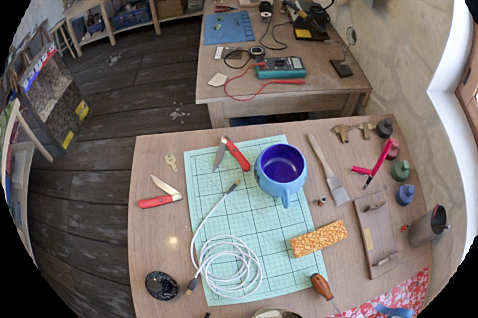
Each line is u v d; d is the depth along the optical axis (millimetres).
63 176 1399
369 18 687
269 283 385
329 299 335
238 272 397
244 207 482
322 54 858
